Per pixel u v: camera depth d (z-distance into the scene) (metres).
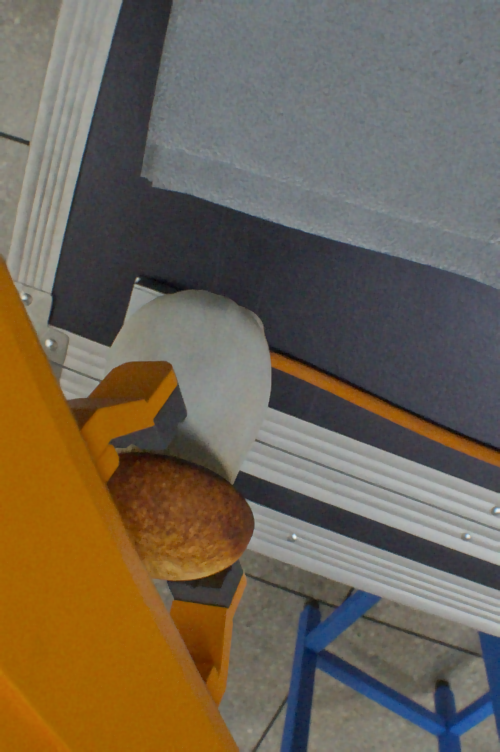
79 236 0.323
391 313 0.312
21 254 0.330
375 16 0.248
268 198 0.289
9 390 0.089
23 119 0.947
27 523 0.093
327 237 0.291
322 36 0.254
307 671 1.054
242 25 0.257
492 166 0.263
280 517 0.369
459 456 0.336
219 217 0.307
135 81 0.287
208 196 0.293
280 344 0.328
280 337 0.327
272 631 1.276
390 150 0.268
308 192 0.285
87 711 0.105
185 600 0.187
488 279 0.286
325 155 0.273
